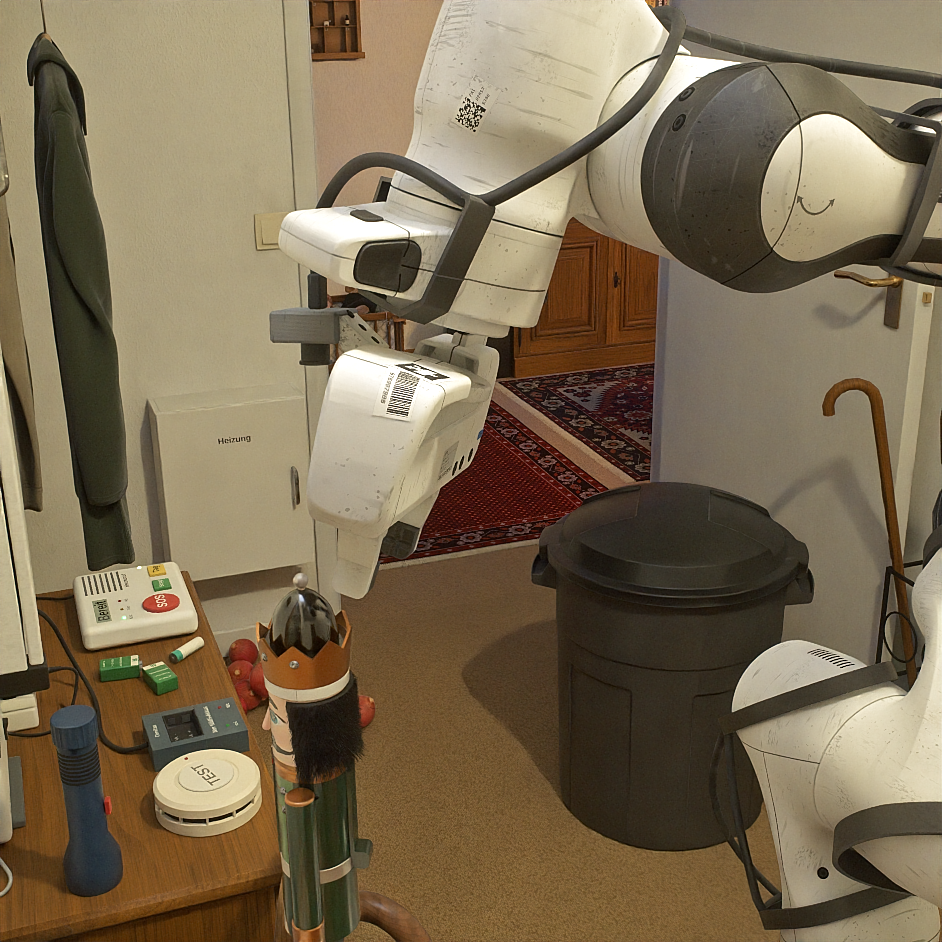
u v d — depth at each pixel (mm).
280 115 2836
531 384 5360
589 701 2436
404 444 555
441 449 643
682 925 2274
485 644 3251
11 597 1089
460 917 2301
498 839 2509
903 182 591
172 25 2698
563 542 2433
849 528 2722
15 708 1401
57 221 1810
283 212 2901
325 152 5253
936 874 793
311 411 3075
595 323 5513
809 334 2763
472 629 3328
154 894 1156
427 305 585
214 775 1266
